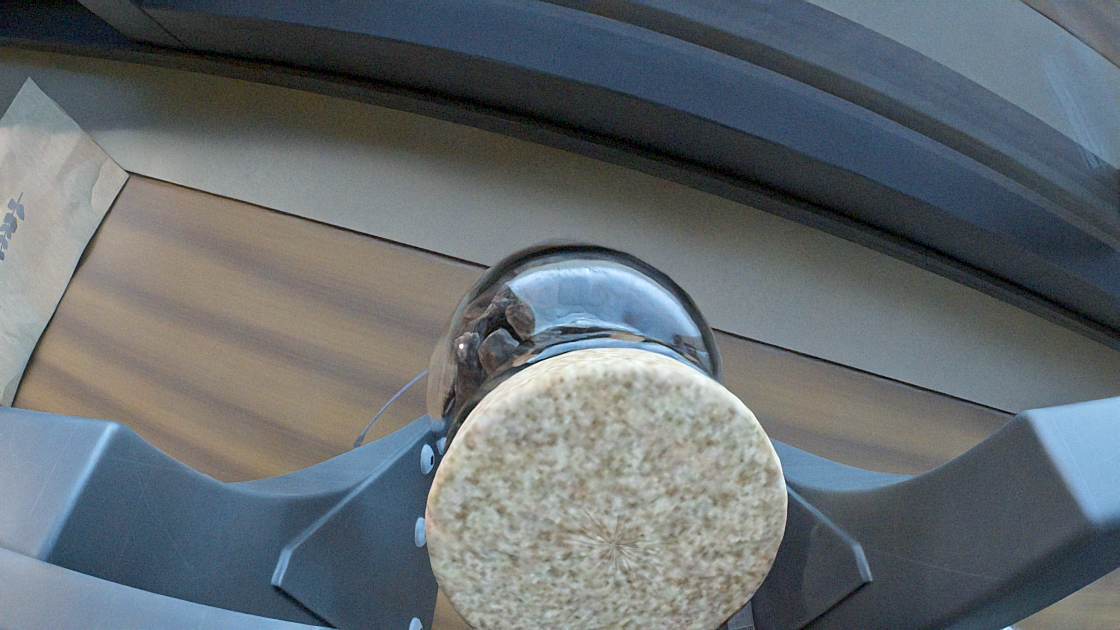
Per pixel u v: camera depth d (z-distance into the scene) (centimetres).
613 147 24.5
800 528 6.6
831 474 7.2
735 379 26.4
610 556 6.2
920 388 27.0
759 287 26.7
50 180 25.3
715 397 5.9
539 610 6.3
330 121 26.4
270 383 25.7
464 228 26.4
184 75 26.3
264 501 5.2
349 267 26.1
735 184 24.7
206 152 26.1
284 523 5.5
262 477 25.4
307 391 25.7
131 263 25.7
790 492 7.0
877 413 26.6
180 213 25.9
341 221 26.2
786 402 26.5
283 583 5.2
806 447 26.4
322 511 6.5
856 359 26.7
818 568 6.0
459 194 26.4
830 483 6.6
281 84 25.9
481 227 26.4
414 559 9.9
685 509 6.1
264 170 26.2
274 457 25.5
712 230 26.8
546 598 6.3
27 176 25.2
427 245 26.3
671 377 5.9
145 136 26.0
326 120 26.4
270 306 25.9
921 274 27.1
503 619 6.3
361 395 25.8
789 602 6.8
